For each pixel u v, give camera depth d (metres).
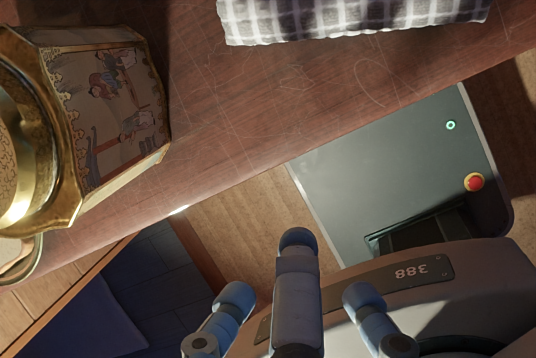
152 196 0.339
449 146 0.925
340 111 0.288
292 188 1.302
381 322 0.233
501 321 0.284
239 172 0.317
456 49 0.260
